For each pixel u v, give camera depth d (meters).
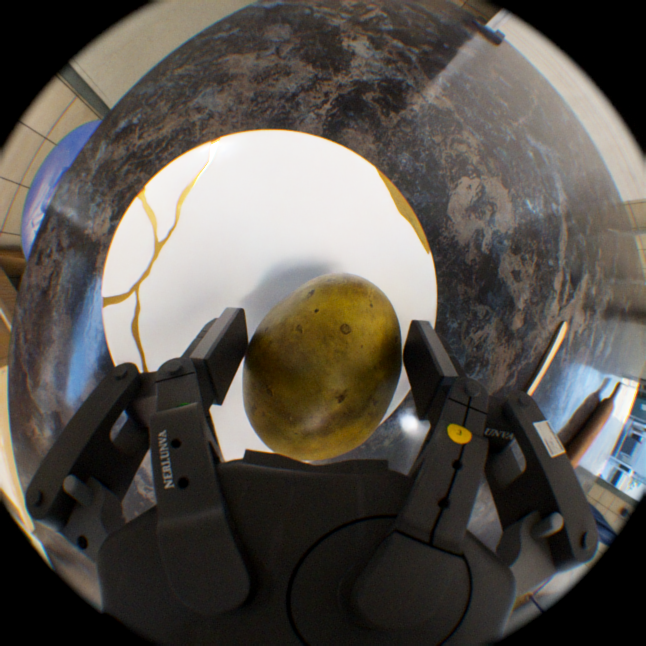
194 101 0.128
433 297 0.146
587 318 0.215
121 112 0.117
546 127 0.176
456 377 0.071
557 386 0.214
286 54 0.131
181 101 0.126
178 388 0.060
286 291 0.151
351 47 0.137
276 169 0.133
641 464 1.249
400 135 0.155
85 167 0.119
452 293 0.174
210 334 0.084
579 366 0.221
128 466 0.053
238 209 0.139
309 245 0.149
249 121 0.138
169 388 0.059
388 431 0.180
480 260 0.175
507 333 0.188
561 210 0.188
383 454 0.182
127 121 0.120
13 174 0.211
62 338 0.133
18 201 0.284
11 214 0.278
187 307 0.142
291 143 0.125
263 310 0.150
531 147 0.174
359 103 0.147
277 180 0.136
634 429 2.450
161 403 0.055
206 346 0.078
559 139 0.182
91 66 0.200
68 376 0.137
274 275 0.149
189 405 0.050
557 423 0.225
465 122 0.160
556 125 0.179
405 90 0.150
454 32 0.143
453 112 0.158
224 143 0.118
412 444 0.185
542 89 0.171
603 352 0.236
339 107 0.146
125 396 0.056
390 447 0.182
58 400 0.136
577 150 0.190
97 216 0.129
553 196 0.185
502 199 0.173
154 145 0.129
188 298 0.142
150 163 0.131
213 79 0.127
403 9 0.130
